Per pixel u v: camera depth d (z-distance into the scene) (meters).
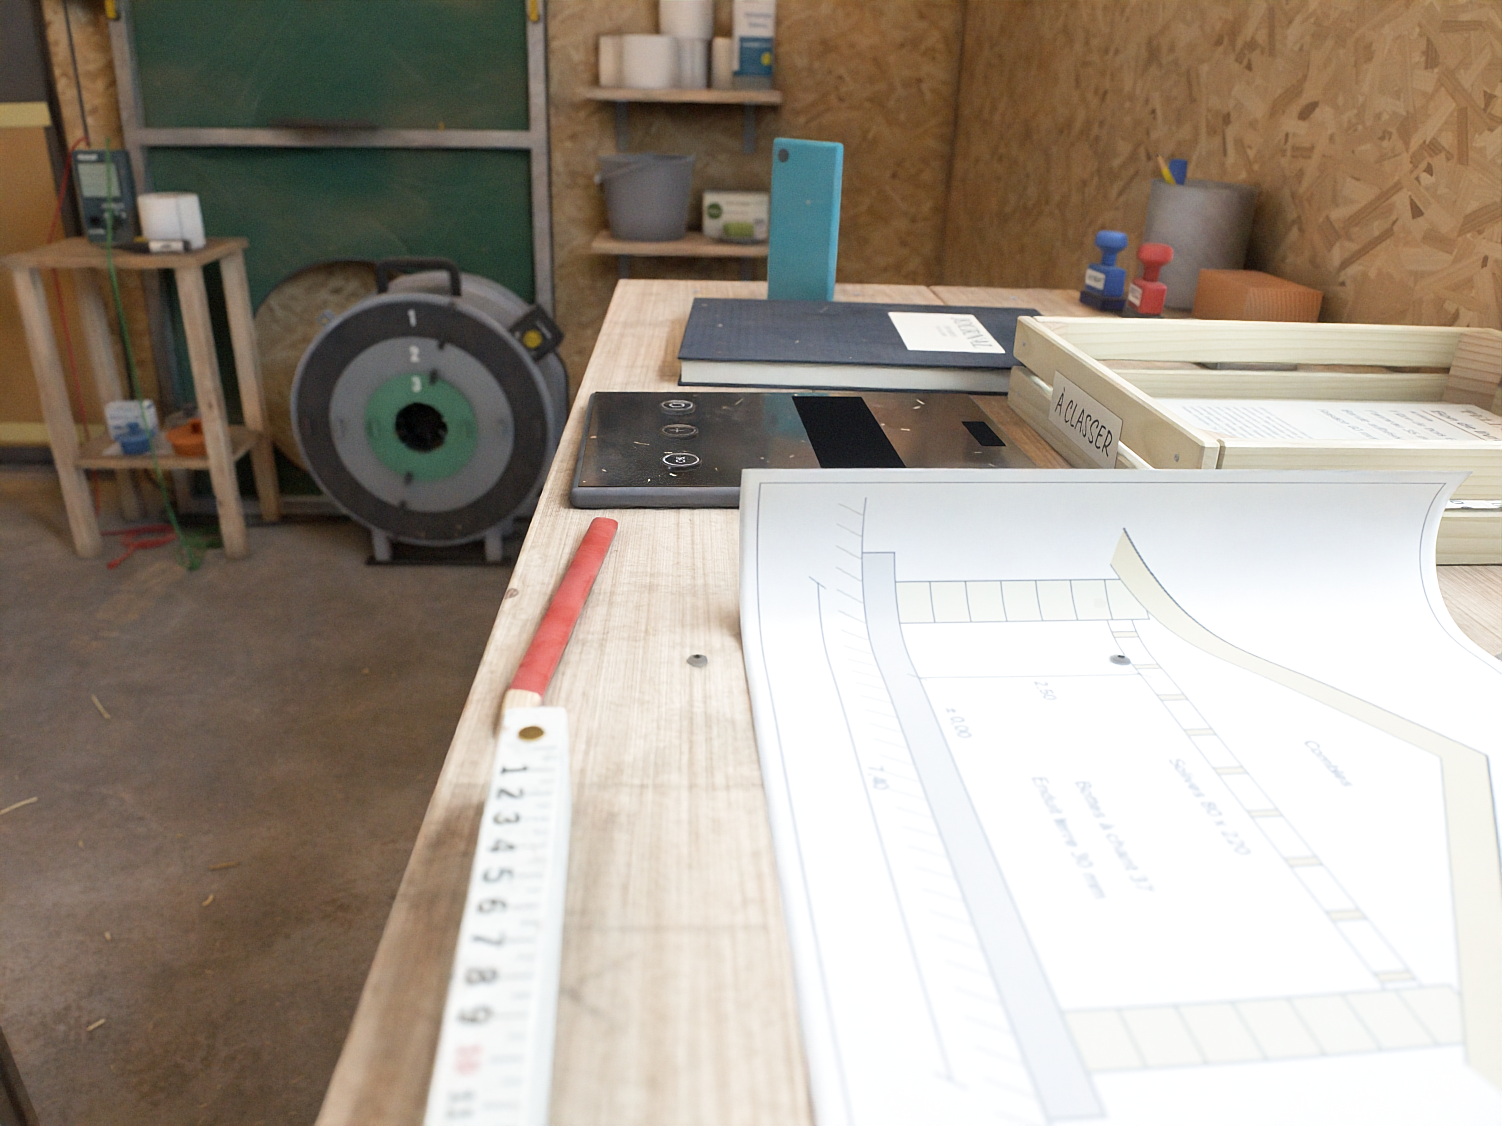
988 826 0.312
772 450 0.581
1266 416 0.668
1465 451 0.470
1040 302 1.061
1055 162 1.692
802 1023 0.244
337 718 1.692
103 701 1.712
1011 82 1.926
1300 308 0.925
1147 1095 0.228
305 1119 1.039
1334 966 0.264
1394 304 0.860
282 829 1.441
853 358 0.738
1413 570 0.444
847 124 2.348
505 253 2.306
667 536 0.500
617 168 2.173
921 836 0.307
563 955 0.262
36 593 2.051
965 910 0.280
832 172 0.918
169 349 2.311
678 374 0.766
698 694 0.375
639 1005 0.248
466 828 0.305
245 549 2.231
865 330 0.821
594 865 0.292
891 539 0.424
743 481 0.404
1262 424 0.653
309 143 2.177
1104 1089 0.229
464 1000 0.206
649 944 0.266
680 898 0.282
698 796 0.322
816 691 0.376
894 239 2.457
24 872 1.341
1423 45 0.817
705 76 2.219
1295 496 0.430
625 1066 0.233
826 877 0.290
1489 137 0.748
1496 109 0.740
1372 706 0.377
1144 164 1.353
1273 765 0.344
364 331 1.993
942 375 0.736
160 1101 1.048
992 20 2.047
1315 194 0.972
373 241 2.286
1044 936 0.272
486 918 0.226
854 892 0.285
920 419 0.642
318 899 1.322
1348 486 0.427
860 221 2.437
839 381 0.738
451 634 1.954
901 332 0.817
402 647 1.905
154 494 2.540
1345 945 0.271
